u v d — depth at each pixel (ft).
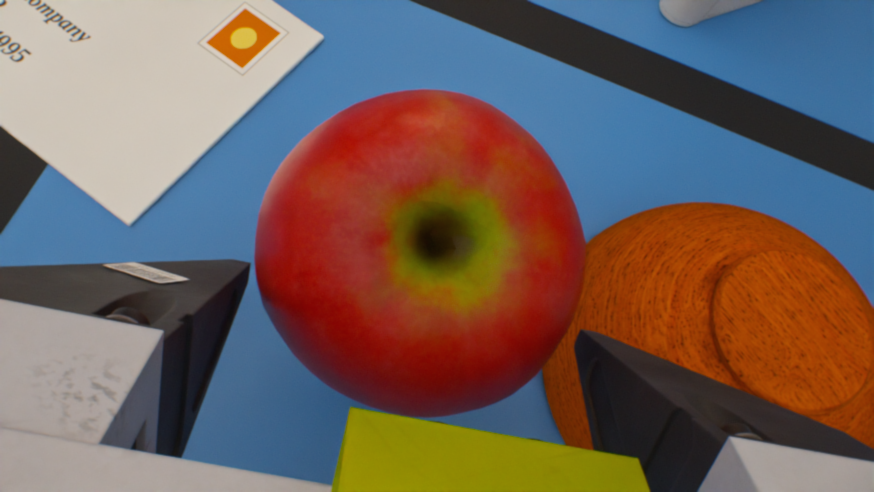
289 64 0.887
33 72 0.835
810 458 0.303
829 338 0.655
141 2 0.892
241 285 0.471
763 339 0.645
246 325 0.764
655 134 0.934
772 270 0.674
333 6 0.941
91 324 0.273
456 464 0.200
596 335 0.504
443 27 0.953
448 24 0.956
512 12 0.978
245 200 0.819
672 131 0.939
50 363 0.249
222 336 0.445
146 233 0.788
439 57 0.933
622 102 0.946
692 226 0.739
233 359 0.749
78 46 0.856
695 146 0.935
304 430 0.732
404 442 0.203
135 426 0.265
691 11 0.979
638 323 0.689
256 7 0.913
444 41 0.944
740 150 0.943
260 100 0.869
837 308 0.668
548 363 0.768
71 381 0.244
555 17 0.985
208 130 0.837
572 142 0.911
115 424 0.238
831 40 1.044
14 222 0.772
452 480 0.194
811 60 1.023
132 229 0.787
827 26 1.054
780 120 0.971
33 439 0.214
